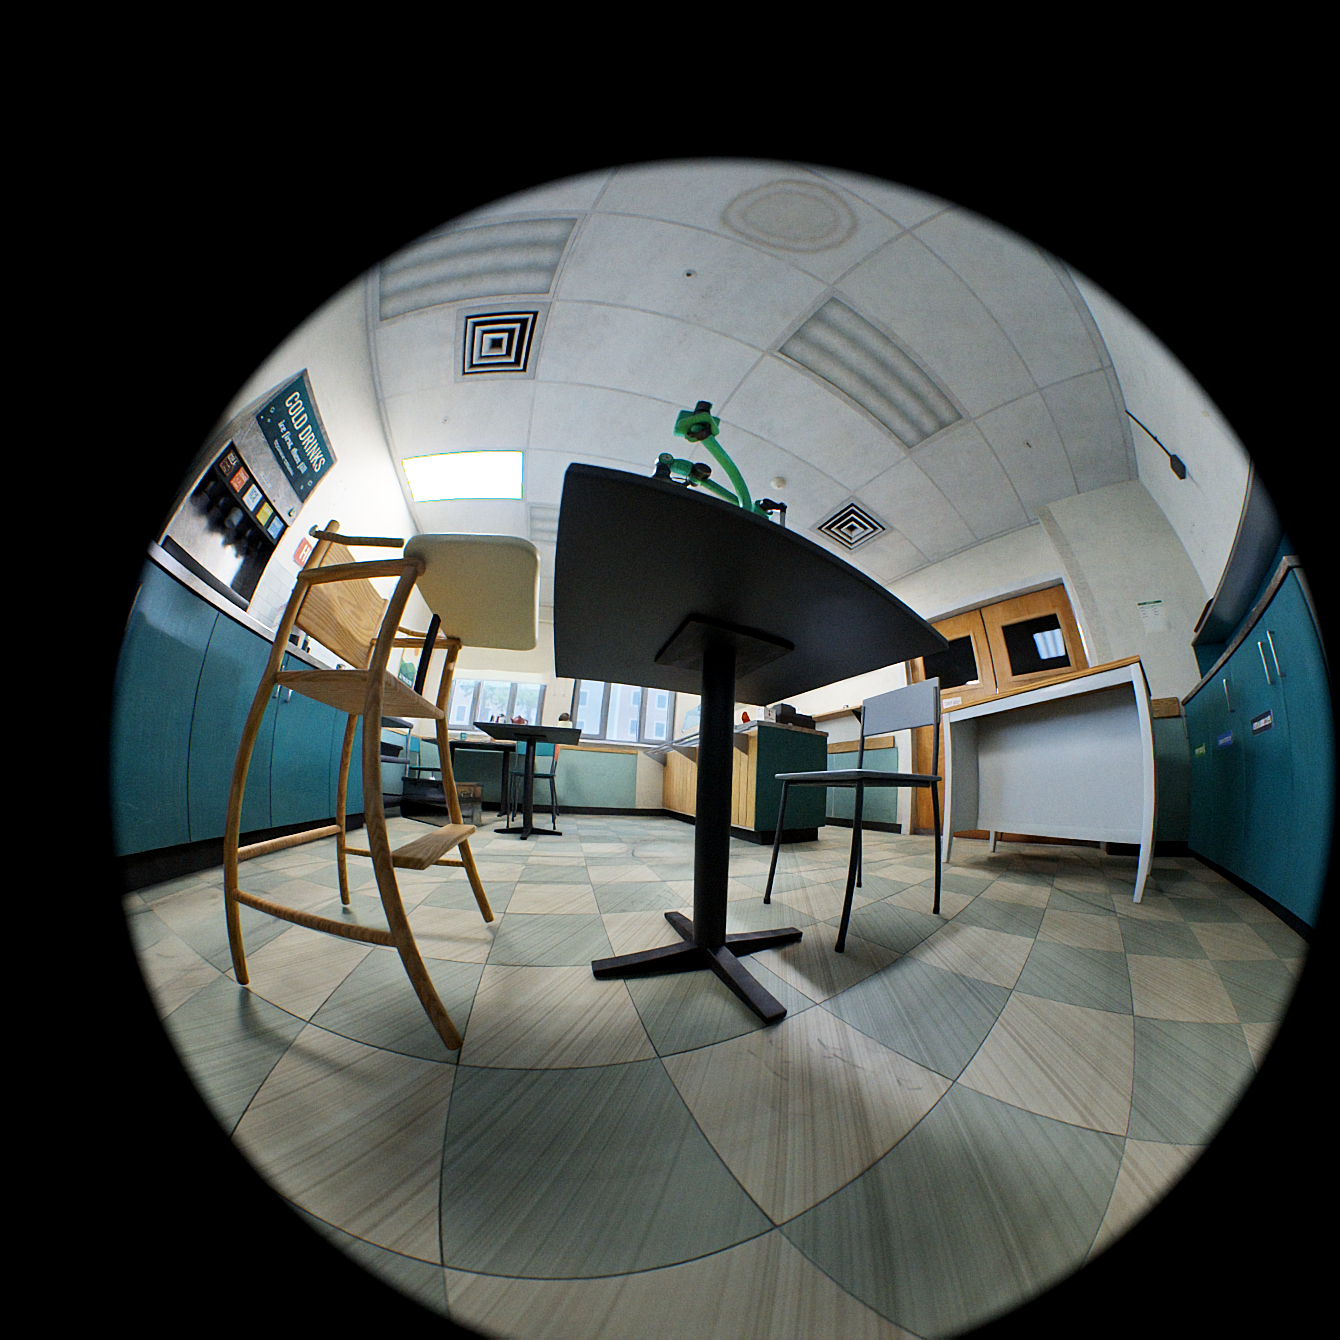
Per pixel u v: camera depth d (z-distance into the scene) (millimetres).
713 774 646
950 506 1475
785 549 345
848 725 3474
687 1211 77
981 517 1432
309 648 624
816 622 537
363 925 355
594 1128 172
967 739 1536
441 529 1556
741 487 461
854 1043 341
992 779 1424
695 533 322
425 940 441
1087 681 621
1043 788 1054
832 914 930
